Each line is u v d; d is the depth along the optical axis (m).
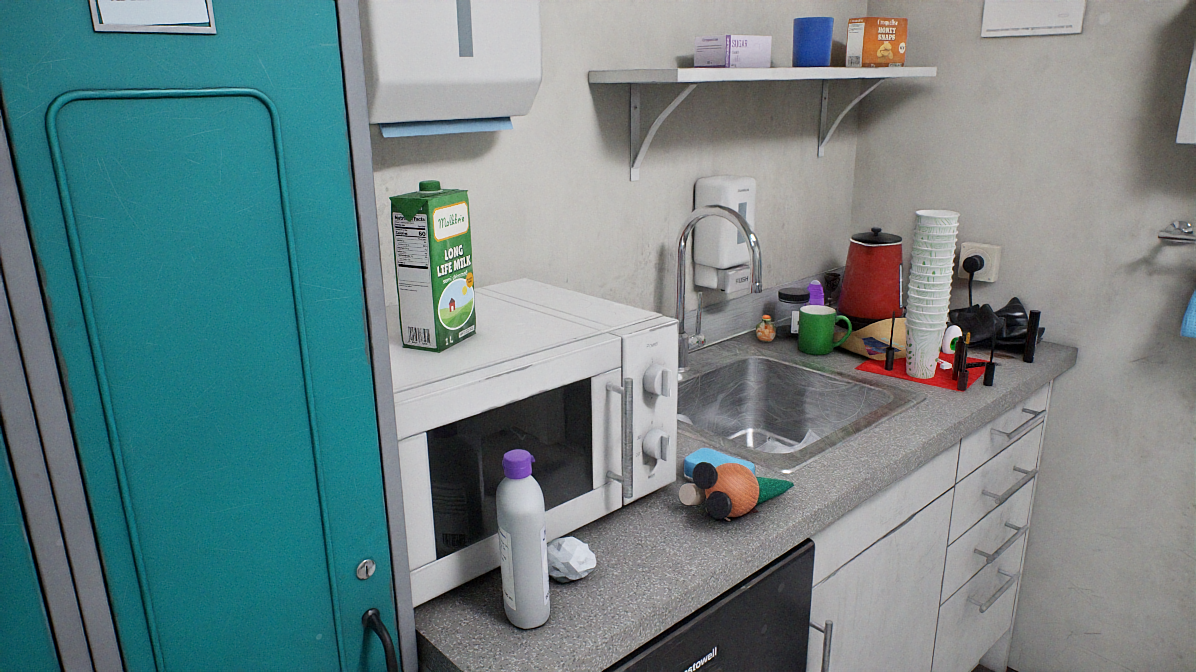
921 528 1.544
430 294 0.997
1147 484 1.801
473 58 1.176
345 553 0.831
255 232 0.703
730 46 1.527
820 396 1.708
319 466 0.787
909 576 1.553
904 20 1.902
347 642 0.855
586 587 0.997
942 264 1.577
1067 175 1.793
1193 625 1.791
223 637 0.761
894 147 2.074
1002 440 1.741
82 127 0.603
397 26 1.088
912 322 1.633
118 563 0.684
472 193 1.379
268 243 0.713
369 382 0.808
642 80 1.394
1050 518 1.975
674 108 1.663
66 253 0.612
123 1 0.602
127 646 0.703
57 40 0.582
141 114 0.627
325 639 0.836
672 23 1.610
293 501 0.780
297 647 0.816
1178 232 1.606
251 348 0.722
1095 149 1.742
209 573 0.739
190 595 0.731
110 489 0.668
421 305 1.007
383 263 1.294
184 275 0.672
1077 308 1.833
